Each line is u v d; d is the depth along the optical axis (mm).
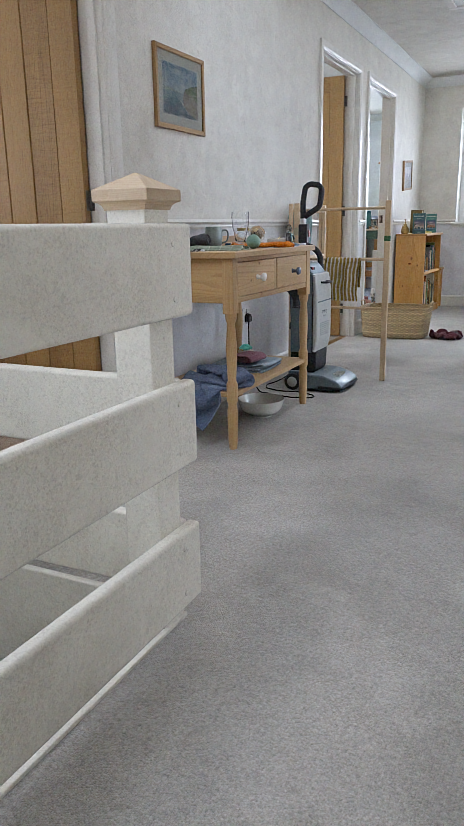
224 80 3406
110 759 1220
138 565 1416
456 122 7343
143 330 1427
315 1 4366
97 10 2531
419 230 6728
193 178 3231
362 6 4856
